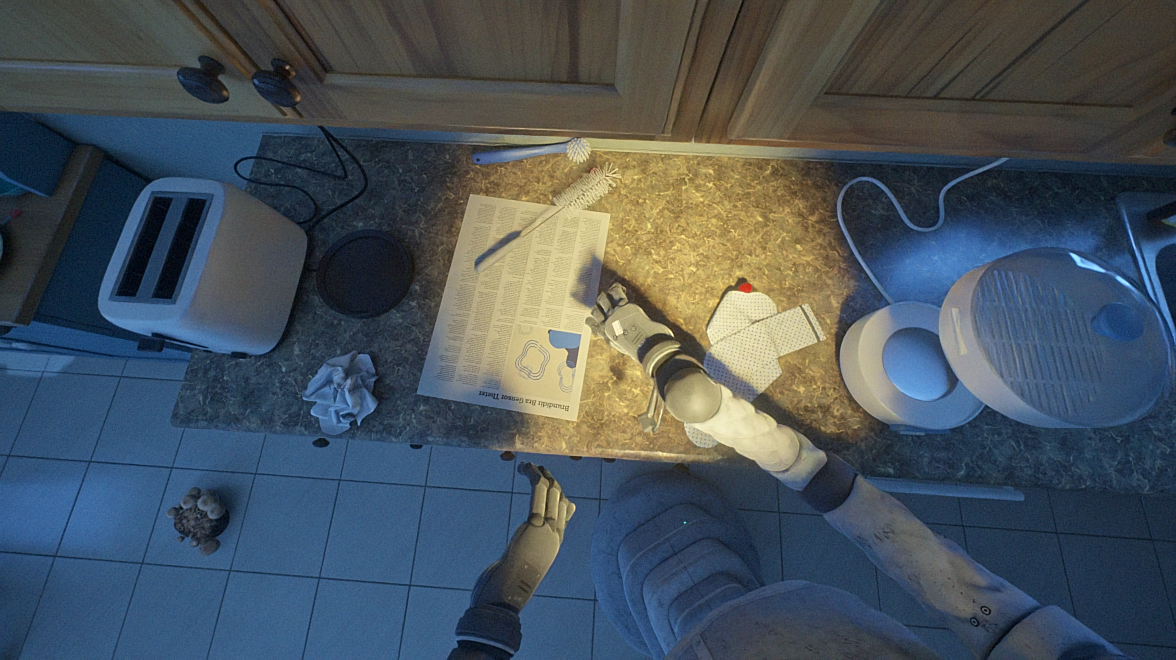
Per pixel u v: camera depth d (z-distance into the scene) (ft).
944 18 0.873
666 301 2.578
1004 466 2.293
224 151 3.213
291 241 2.512
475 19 0.945
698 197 2.772
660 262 2.649
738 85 1.121
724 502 4.520
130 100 1.239
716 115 1.230
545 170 2.845
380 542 4.956
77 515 5.084
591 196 2.785
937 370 2.284
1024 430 2.342
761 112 1.122
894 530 1.721
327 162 2.887
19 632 4.757
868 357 2.263
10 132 2.851
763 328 2.488
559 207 2.657
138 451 5.280
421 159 2.883
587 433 2.371
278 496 5.111
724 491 5.056
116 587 4.866
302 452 5.249
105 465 5.238
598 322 2.159
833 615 1.936
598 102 1.126
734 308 2.537
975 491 2.853
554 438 2.366
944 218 2.705
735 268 2.631
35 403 5.463
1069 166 2.750
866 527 1.792
